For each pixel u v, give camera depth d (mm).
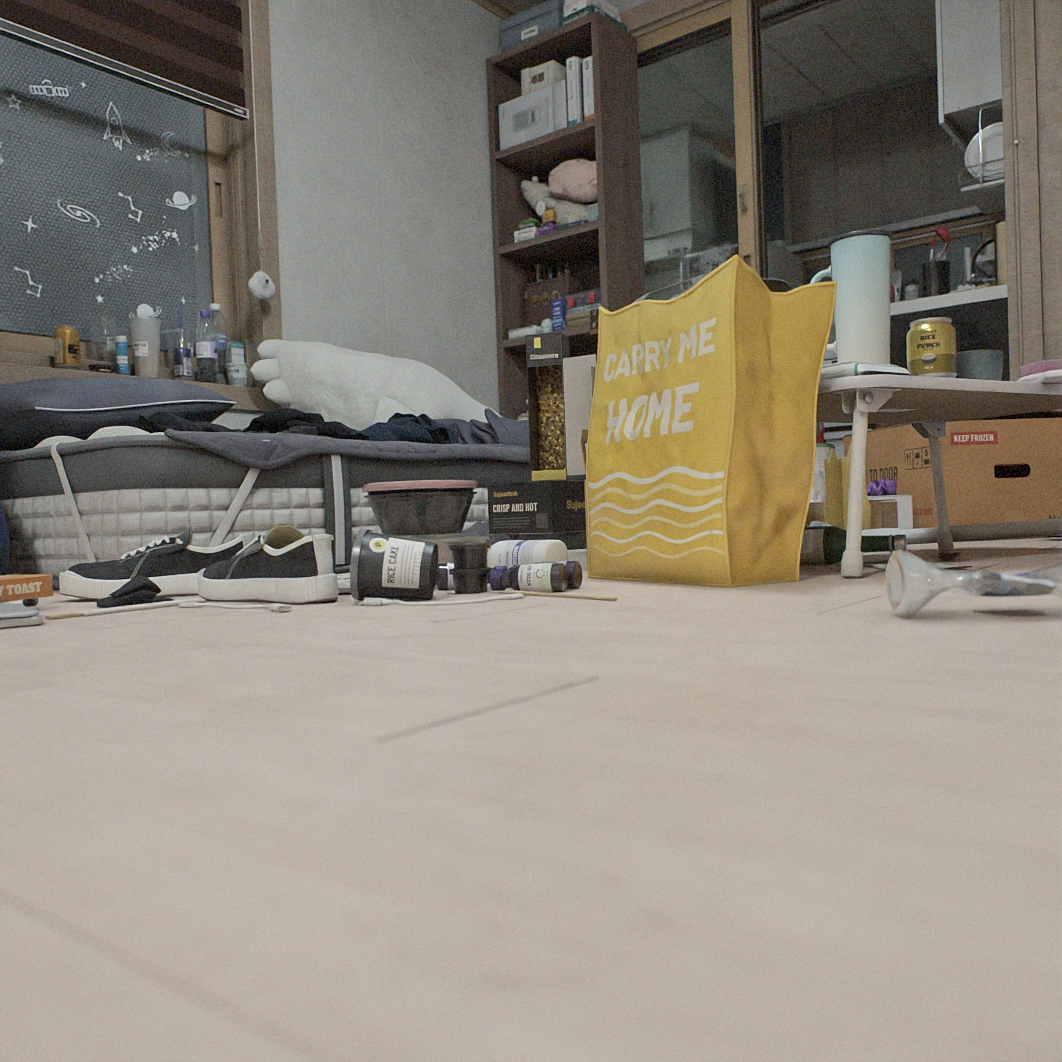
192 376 2870
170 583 1389
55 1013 201
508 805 333
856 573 1257
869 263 1470
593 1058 177
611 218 3669
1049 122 2945
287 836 309
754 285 1166
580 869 271
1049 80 2940
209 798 355
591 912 241
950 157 4775
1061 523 1749
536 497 1718
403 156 3593
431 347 3696
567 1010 194
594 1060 176
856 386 1244
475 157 3923
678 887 255
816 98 5086
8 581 1185
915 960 210
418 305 3643
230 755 420
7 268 2711
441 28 3774
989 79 3413
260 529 1683
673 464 1241
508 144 3931
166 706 541
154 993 208
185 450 1568
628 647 706
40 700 576
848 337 1491
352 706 521
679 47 3772
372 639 810
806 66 4709
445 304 3763
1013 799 319
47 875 282
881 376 1239
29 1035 192
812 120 5206
